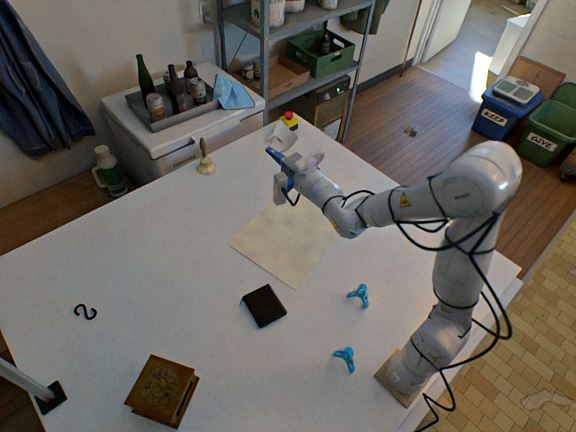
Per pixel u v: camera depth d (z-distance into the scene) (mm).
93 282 1176
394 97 3444
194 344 1068
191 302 1152
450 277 658
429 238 1377
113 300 1141
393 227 1401
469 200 530
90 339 1059
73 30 1555
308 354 1070
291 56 2377
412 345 844
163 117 1582
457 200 545
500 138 3032
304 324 1128
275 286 1207
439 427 1666
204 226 1349
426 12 3430
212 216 1382
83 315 1104
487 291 1244
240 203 1432
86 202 1814
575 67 2841
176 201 1419
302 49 2272
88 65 1680
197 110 1637
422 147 2982
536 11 2838
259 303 1136
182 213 1382
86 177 1923
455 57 4053
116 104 1685
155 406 880
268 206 1426
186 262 1245
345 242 1341
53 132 1647
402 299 1204
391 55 3461
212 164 1530
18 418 1574
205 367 1029
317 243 1326
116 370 1009
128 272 1207
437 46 3942
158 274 1209
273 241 1320
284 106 2825
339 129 2861
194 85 1612
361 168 1608
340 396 1001
